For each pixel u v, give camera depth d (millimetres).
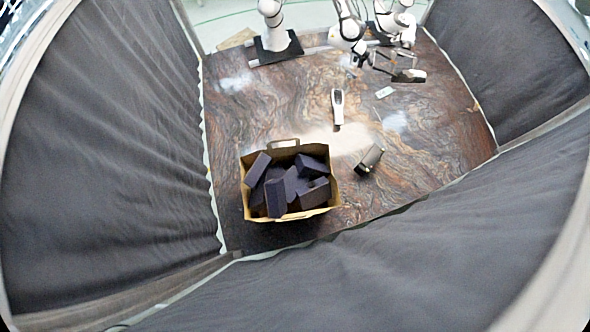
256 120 1031
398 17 772
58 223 152
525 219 163
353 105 1061
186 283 386
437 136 1003
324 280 340
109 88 345
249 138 998
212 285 425
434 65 1197
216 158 964
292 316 198
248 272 566
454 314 100
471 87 1112
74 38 205
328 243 728
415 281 208
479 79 1013
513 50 654
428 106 1064
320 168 717
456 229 312
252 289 386
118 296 190
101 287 190
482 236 200
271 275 453
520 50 605
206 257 669
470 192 513
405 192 901
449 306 117
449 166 942
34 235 100
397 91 1100
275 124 1023
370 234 573
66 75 198
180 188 625
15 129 91
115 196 316
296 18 2593
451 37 1123
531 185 240
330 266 410
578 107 301
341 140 993
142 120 491
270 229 854
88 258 194
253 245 829
